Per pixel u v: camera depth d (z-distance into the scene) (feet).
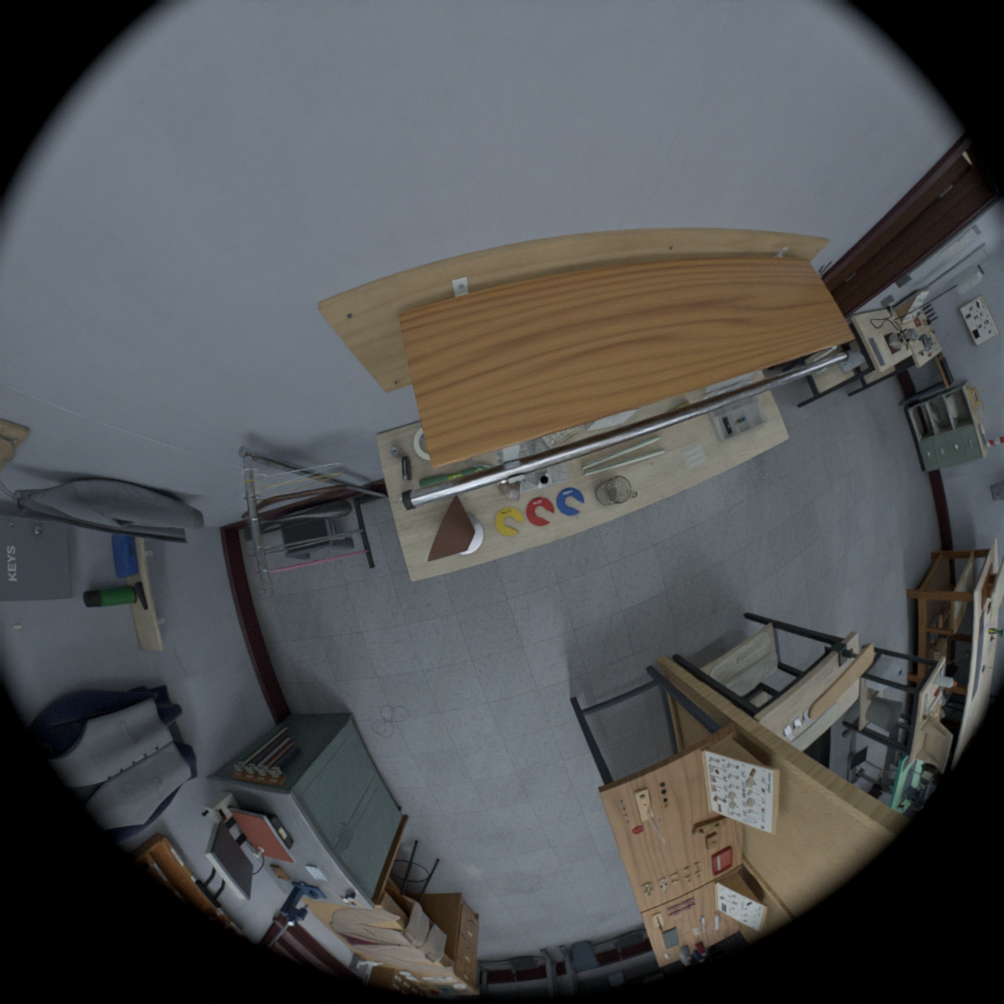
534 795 4.472
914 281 3.042
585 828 4.126
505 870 3.713
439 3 0.393
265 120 0.553
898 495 5.914
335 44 0.426
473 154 0.983
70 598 1.563
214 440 2.266
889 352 3.964
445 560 3.189
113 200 0.427
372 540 5.885
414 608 5.584
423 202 1.147
